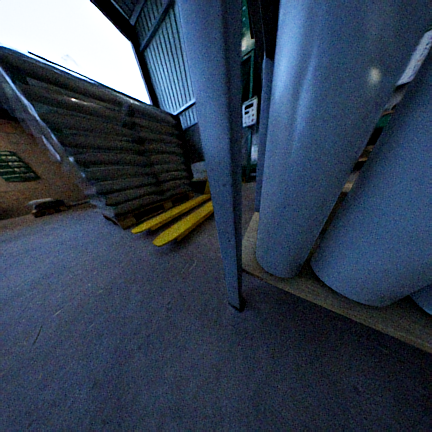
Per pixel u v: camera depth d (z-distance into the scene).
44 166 3.131
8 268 0.710
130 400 0.217
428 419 0.166
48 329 0.353
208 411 0.196
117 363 0.264
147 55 3.404
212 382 0.222
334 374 0.210
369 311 0.167
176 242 0.703
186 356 0.258
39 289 0.511
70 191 3.595
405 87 1.564
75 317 0.374
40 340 0.329
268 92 0.335
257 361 0.237
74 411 0.214
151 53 3.334
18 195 2.864
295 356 0.236
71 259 0.700
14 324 0.382
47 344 0.317
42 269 0.648
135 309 0.370
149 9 2.806
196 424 0.187
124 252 0.685
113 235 0.942
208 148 0.108
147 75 3.710
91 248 0.791
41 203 2.415
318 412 0.182
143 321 0.335
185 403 0.205
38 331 0.351
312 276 0.227
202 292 0.389
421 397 0.179
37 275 0.604
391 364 0.211
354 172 1.862
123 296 0.419
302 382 0.208
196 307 0.349
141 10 2.902
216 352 0.257
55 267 0.647
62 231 1.241
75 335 0.327
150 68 3.557
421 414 0.170
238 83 0.090
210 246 0.617
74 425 0.202
